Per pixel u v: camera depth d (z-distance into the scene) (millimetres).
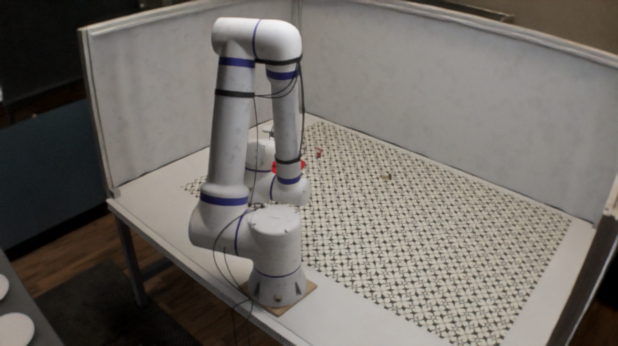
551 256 1779
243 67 1439
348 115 2740
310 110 2929
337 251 1821
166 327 2377
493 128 2166
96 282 2632
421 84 2348
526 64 1942
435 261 1771
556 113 1919
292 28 1403
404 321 1513
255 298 1566
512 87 2026
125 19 1862
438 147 2410
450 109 2285
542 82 1920
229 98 1448
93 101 1886
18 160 2590
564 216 2018
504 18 2498
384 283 1670
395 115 2531
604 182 1875
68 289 2561
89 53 1798
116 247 2935
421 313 1542
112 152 2107
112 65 1947
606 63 1646
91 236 3018
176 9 2036
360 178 2284
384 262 1767
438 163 2425
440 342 1431
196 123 2437
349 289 1643
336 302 1590
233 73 1435
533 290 1618
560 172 2008
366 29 2435
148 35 2037
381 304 1581
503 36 1961
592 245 731
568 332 817
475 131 2237
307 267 1741
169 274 2746
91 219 3151
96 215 3174
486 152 2238
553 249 1817
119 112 2061
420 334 1463
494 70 2052
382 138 2637
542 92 1937
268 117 2835
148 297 2563
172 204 2070
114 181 2105
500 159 2196
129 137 2147
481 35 2031
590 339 2266
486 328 1472
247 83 1461
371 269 1734
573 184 1981
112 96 2007
